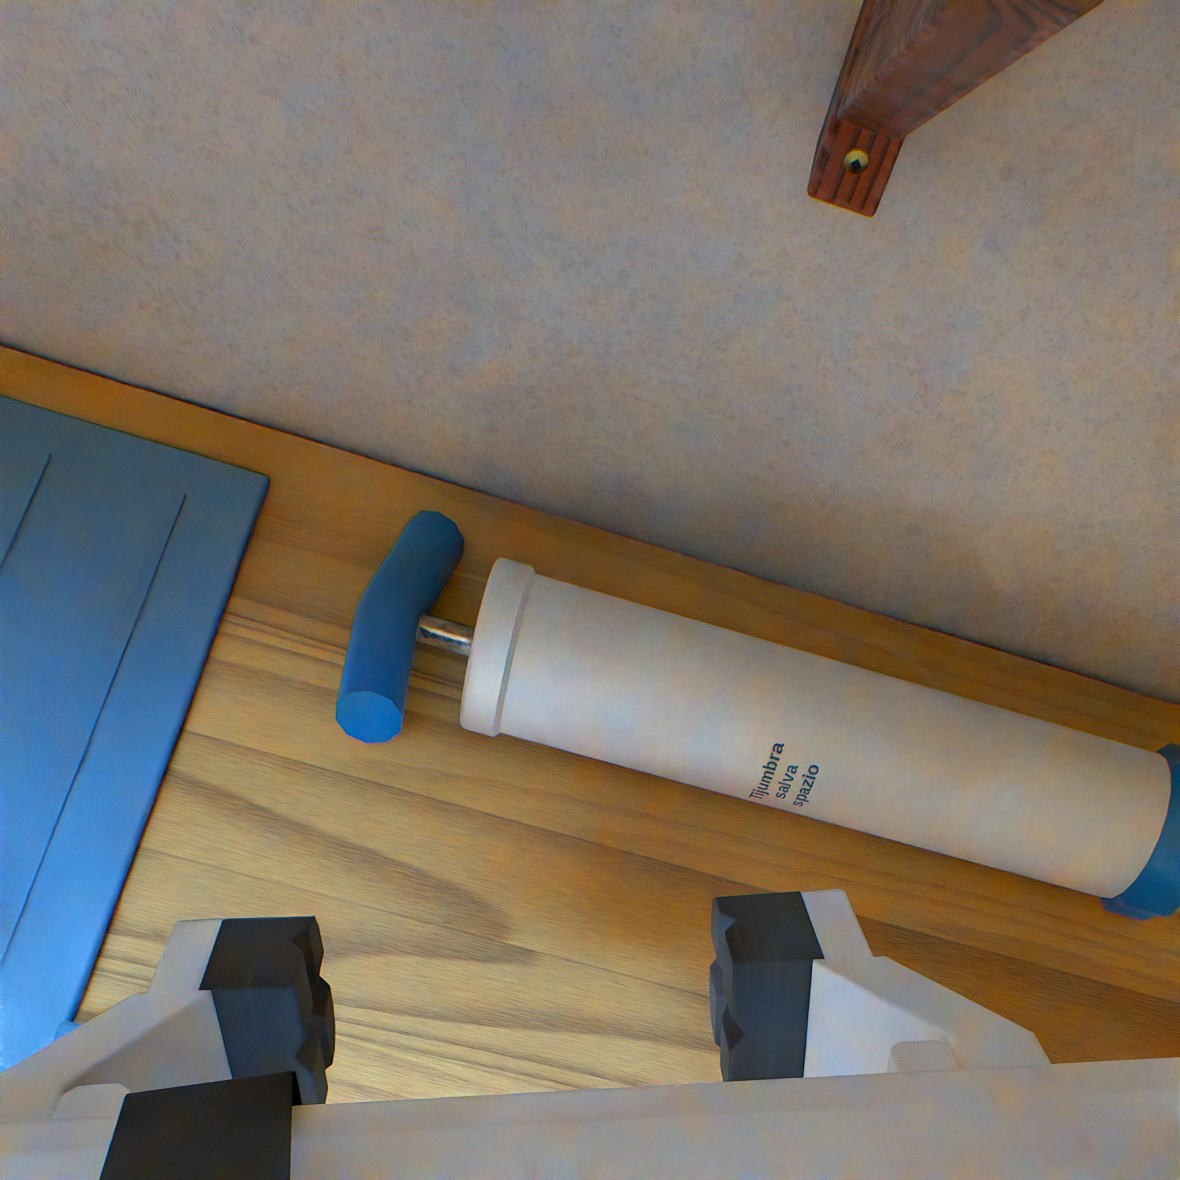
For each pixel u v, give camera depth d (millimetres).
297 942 140
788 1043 141
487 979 451
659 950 467
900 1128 98
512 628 431
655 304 428
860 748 448
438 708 479
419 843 461
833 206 387
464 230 417
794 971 135
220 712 462
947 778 452
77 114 406
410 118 387
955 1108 99
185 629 463
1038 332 412
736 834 487
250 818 452
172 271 451
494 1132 98
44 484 470
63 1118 102
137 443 482
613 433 479
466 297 439
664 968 465
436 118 386
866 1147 96
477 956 453
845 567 518
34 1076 117
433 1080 437
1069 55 340
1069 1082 102
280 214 424
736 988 136
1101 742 467
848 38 346
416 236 422
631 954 464
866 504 487
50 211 439
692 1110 100
